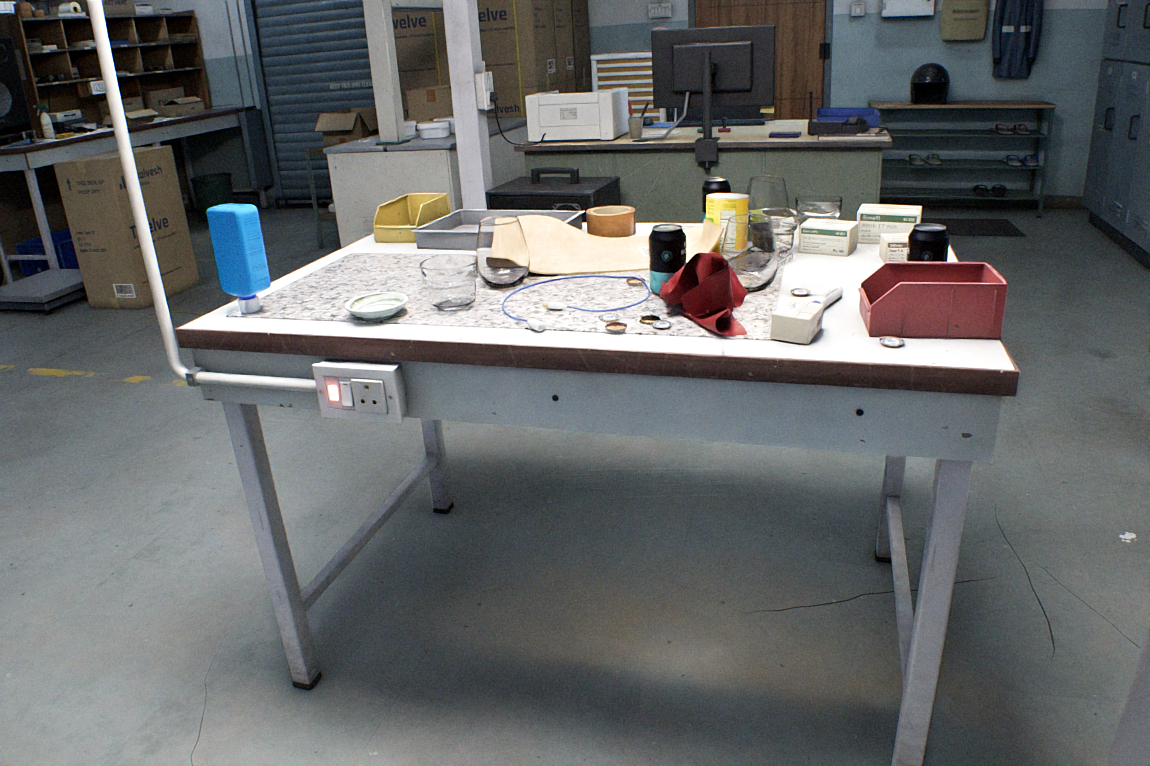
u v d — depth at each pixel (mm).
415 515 2129
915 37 4933
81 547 2054
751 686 1503
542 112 3184
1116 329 3063
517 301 1277
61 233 5216
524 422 1158
